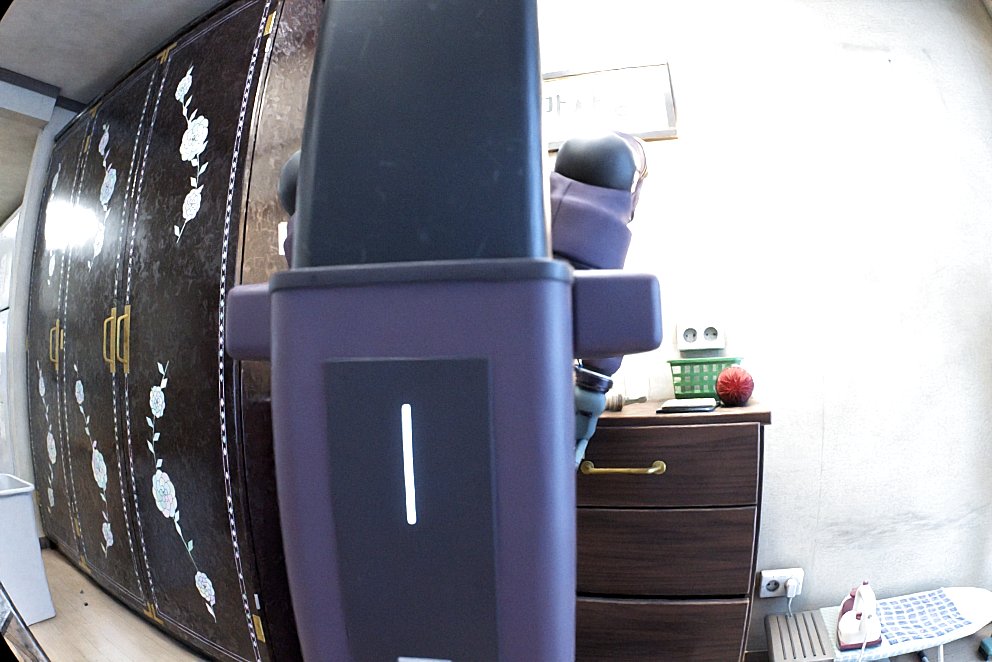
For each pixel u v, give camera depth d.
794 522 1.230
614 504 0.936
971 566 0.992
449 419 0.411
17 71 1.391
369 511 0.407
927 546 1.067
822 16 1.254
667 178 1.413
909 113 1.157
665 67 1.406
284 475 0.416
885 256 1.188
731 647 0.809
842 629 0.922
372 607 0.400
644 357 1.407
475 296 0.421
